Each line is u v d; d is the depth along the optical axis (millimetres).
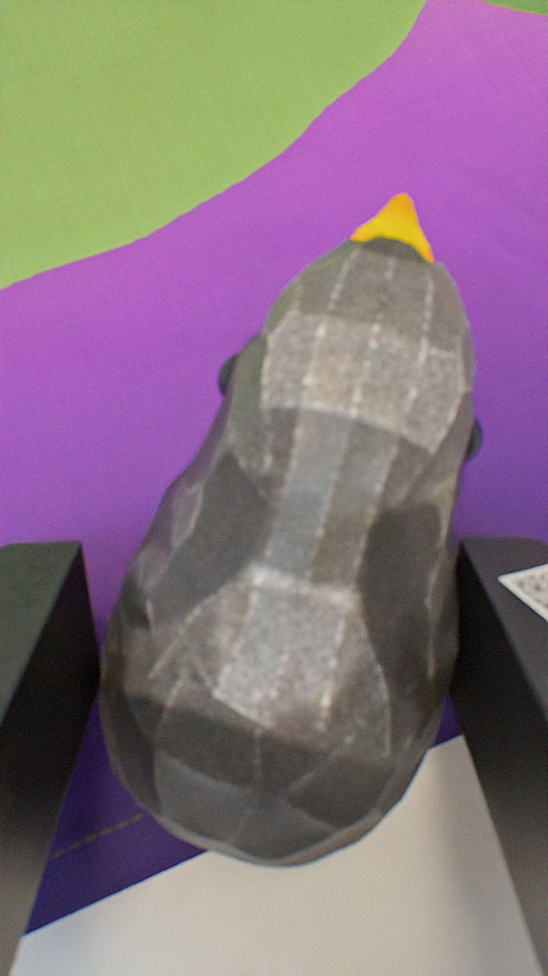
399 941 115
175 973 113
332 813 82
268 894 117
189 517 84
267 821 81
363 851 119
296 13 170
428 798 122
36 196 153
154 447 137
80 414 138
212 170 156
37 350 142
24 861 75
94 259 149
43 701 82
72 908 114
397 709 80
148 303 146
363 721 77
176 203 153
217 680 76
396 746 82
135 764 90
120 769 95
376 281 79
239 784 78
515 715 77
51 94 161
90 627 104
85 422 138
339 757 78
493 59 168
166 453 137
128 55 165
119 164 156
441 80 166
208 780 79
